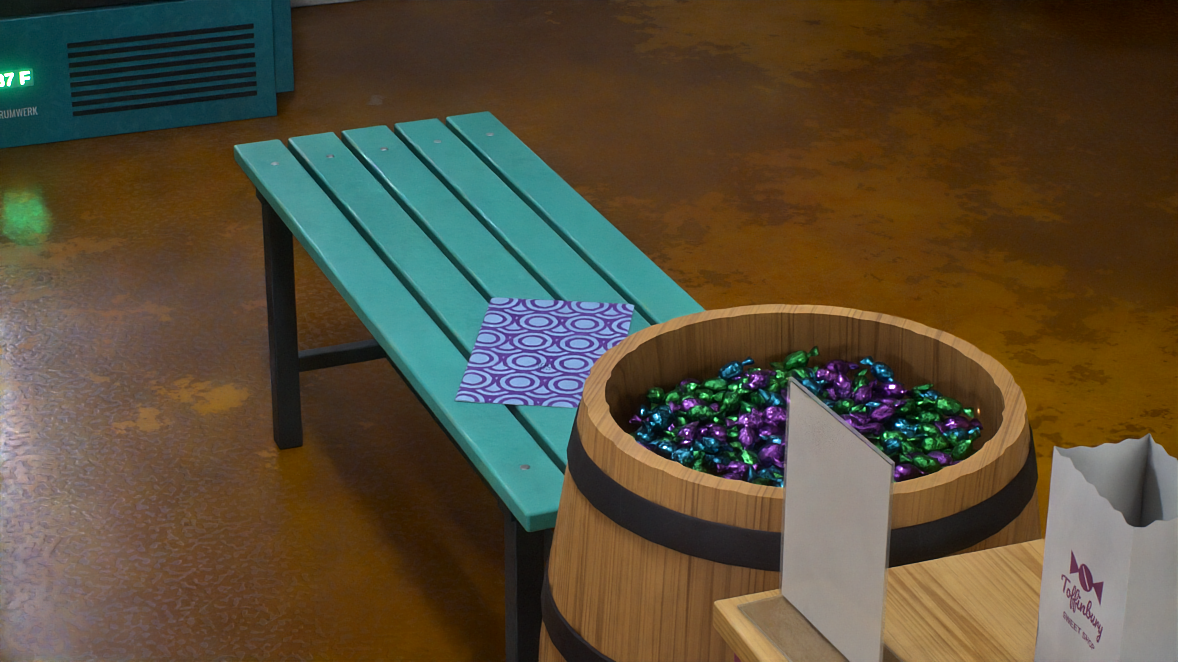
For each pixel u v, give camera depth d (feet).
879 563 6.350
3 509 11.984
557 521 7.943
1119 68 17.859
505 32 18.516
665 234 15.071
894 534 7.222
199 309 14.067
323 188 11.835
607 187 15.751
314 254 11.104
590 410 7.680
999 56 18.081
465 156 12.094
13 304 14.117
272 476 12.298
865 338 8.327
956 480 7.296
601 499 7.529
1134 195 15.674
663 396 8.032
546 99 17.209
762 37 18.439
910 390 8.107
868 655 6.489
